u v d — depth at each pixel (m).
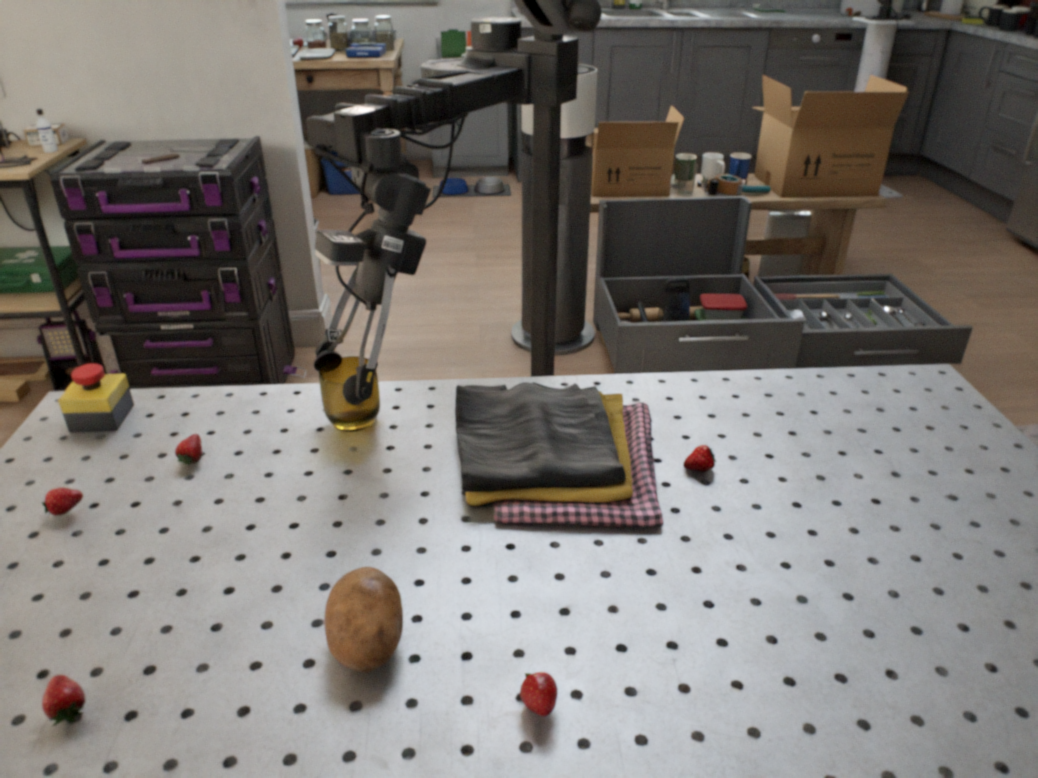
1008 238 3.929
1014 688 0.715
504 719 0.689
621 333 2.428
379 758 0.656
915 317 2.787
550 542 0.887
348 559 0.861
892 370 1.227
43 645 0.754
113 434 1.067
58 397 1.149
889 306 2.873
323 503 0.944
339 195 4.472
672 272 2.994
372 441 1.056
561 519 0.902
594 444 1.008
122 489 0.964
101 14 2.294
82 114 2.434
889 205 4.368
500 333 2.991
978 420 1.105
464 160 4.715
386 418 1.104
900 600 0.810
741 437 1.067
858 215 4.213
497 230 3.974
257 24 2.342
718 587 0.827
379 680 0.724
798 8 4.824
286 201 2.626
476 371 2.741
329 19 4.190
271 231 2.527
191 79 2.407
